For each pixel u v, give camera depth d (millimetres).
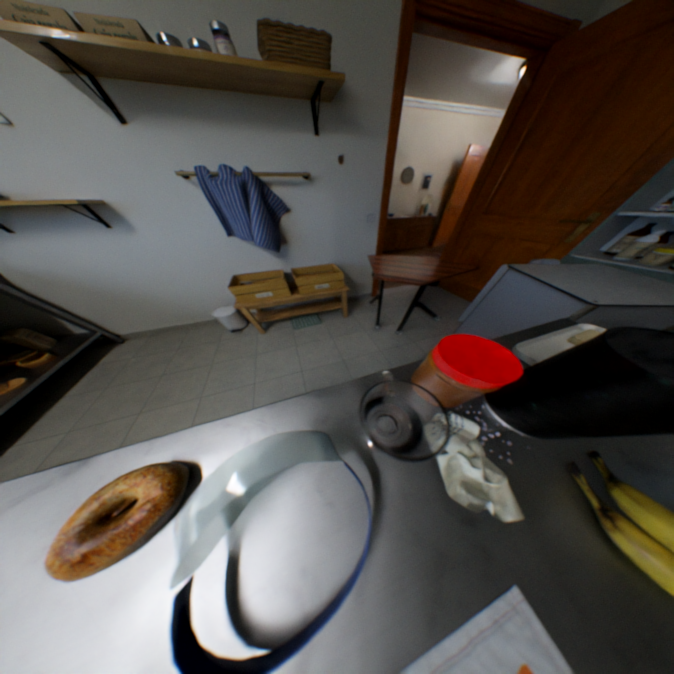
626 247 946
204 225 1116
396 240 3676
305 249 1443
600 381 144
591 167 979
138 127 774
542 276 698
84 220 941
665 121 773
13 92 641
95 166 819
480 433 238
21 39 509
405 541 164
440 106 2509
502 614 134
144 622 135
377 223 1459
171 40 593
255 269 1446
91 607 141
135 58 586
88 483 204
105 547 151
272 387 1132
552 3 856
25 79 631
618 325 605
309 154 1009
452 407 268
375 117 975
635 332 162
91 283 1173
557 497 186
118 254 1097
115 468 215
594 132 935
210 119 815
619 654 122
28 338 1137
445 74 1917
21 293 1062
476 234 1671
